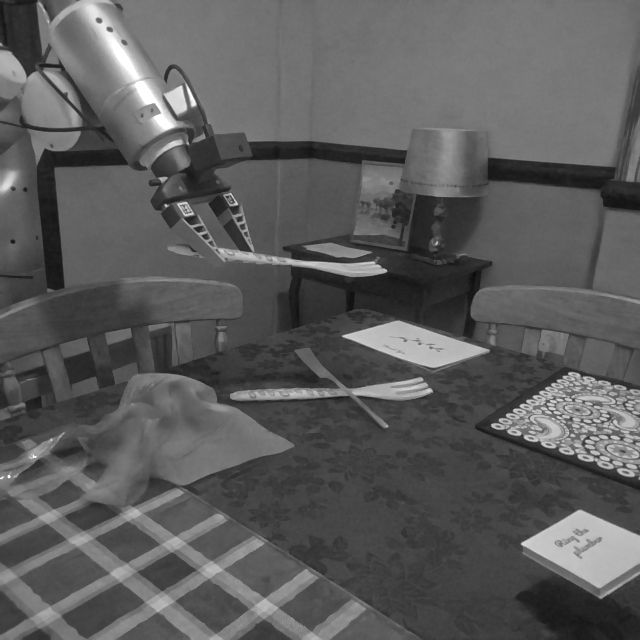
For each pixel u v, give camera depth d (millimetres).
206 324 2685
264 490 776
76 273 2220
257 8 2525
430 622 599
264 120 2668
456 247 2500
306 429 920
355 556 674
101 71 868
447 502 771
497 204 2364
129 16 2165
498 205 2363
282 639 571
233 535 696
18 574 637
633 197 1710
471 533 720
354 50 2623
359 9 2575
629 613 627
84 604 603
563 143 2185
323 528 714
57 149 942
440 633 588
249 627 582
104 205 2238
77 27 870
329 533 707
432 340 1281
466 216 2449
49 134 935
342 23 2635
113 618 588
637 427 970
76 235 2190
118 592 617
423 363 1158
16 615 590
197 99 856
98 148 992
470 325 2425
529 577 661
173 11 2273
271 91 2662
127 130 871
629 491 817
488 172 2351
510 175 2303
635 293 1768
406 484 801
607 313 1263
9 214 1206
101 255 2271
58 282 2156
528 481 824
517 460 870
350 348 1224
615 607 633
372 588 634
